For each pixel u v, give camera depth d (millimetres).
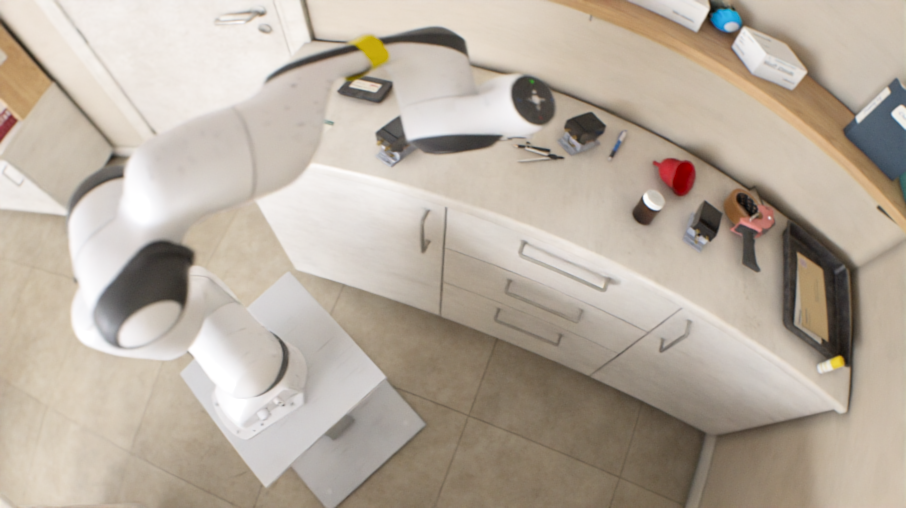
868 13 207
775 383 1058
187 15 891
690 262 937
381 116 979
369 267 1547
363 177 974
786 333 921
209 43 1049
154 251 371
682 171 921
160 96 1392
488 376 1840
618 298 1103
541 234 955
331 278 1778
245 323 711
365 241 1355
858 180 468
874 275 810
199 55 1118
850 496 839
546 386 1832
